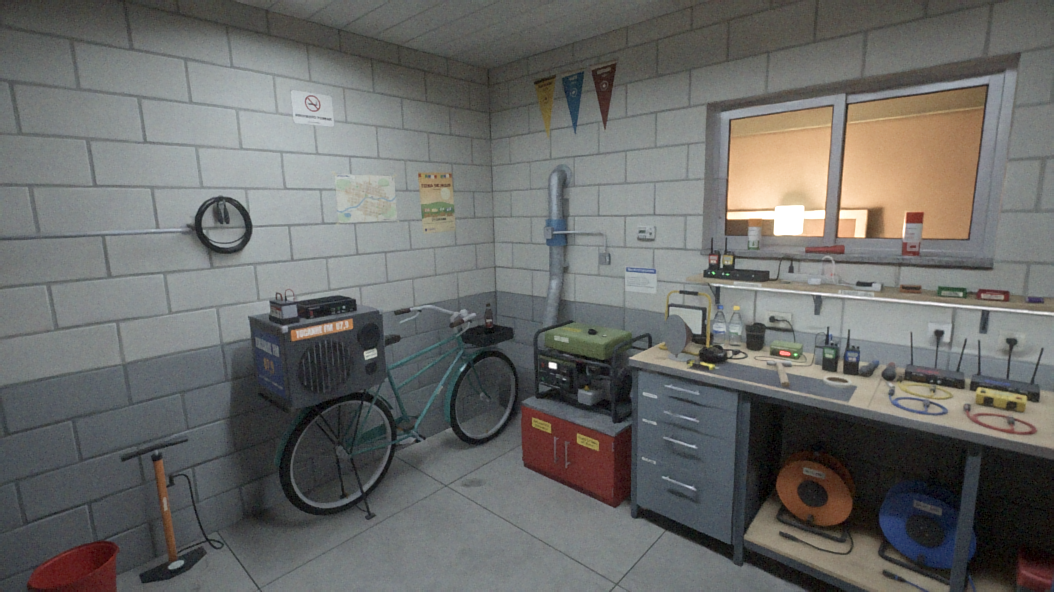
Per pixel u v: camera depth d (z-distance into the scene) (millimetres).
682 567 2232
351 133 2923
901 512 1976
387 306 3217
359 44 2909
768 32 2383
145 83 2183
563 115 3273
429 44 3100
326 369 2321
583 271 3336
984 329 1992
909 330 2167
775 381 2064
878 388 1964
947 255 2129
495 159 3758
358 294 3053
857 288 2128
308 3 2453
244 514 2669
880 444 2300
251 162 2532
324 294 2889
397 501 2798
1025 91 1832
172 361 2354
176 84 2267
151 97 2205
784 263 2476
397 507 2741
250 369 2620
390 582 2186
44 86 1952
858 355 2095
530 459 3066
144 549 2339
